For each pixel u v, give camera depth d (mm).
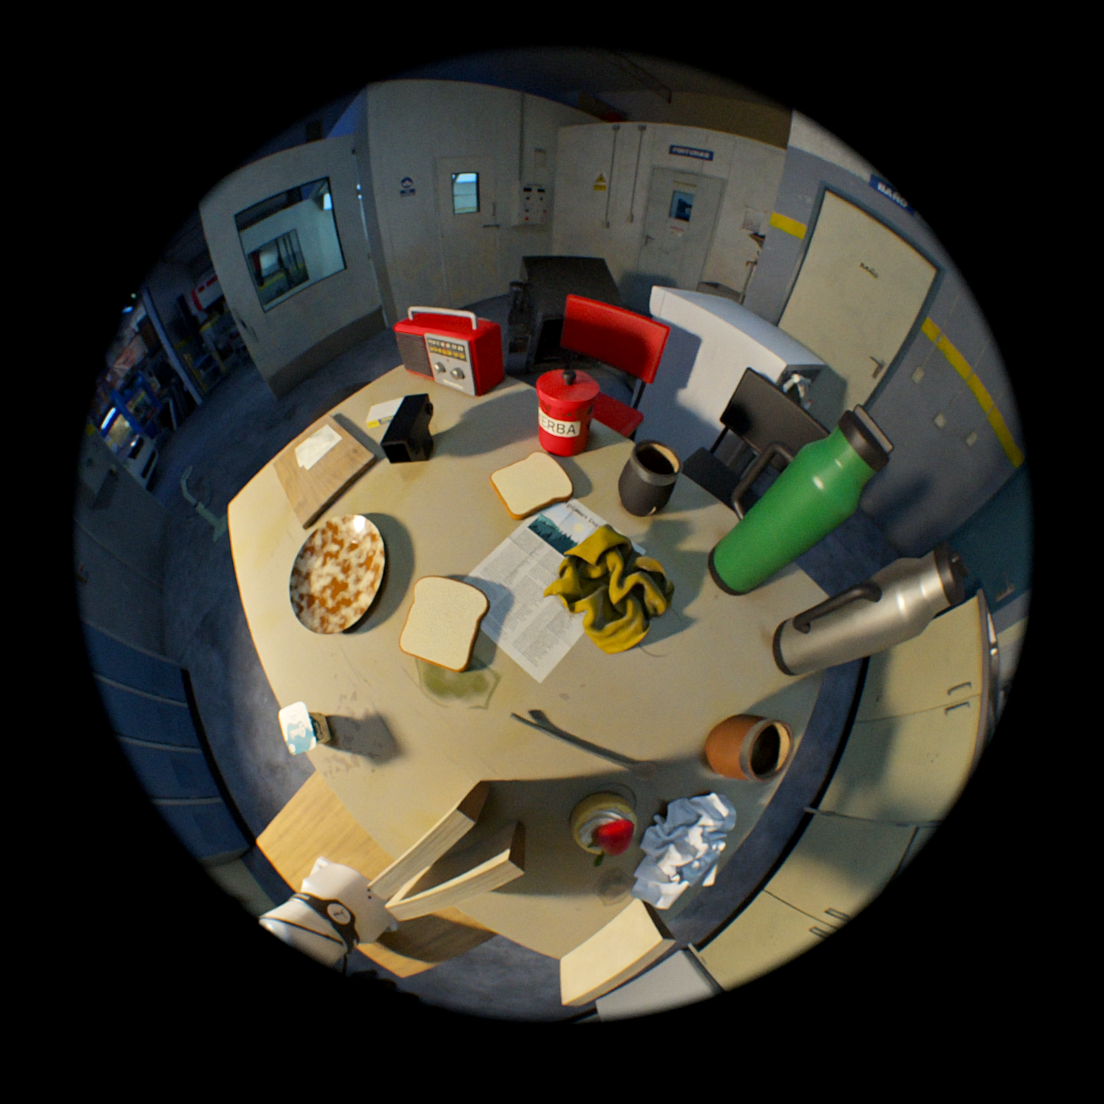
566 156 1532
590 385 422
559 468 474
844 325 923
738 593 374
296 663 298
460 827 158
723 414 791
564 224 2493
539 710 309
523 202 1948
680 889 143
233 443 1656
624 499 421
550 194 2107
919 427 774
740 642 352
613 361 912
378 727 277
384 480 469
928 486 868
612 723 302
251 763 561
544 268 1195
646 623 354
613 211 2022
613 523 442
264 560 373
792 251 816
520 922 138
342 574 372
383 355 2187
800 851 380
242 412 1948
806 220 559
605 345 886
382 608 358
